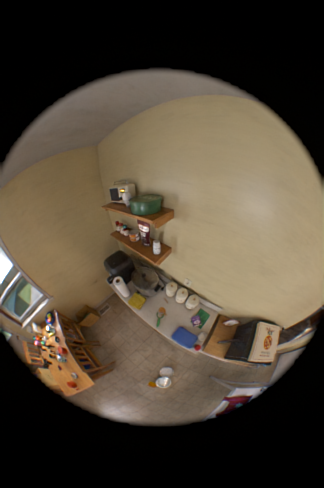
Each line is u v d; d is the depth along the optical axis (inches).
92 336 43.53
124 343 44.18
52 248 27.63
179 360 35.09
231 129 5.19
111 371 24.41
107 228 49.94
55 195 21.54
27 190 9.58
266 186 7.50
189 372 26.87
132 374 26.46
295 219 5.14
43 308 23.44
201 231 21.11
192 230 22.57
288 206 5.62
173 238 27.99
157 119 9.70
